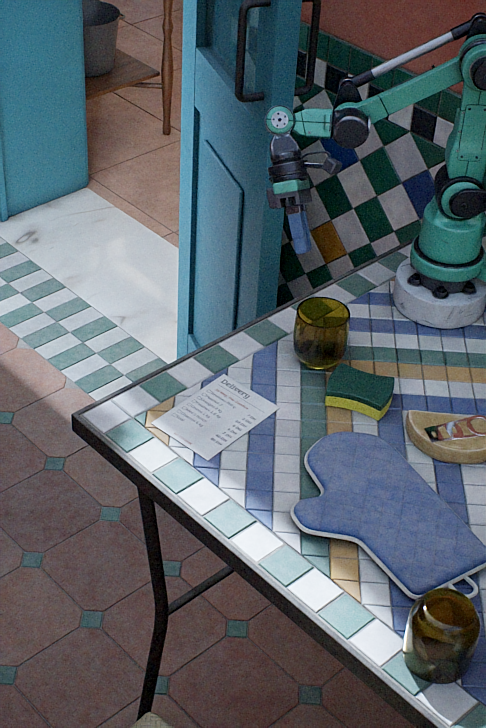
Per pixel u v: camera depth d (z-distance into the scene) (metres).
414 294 1.786
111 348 2.924
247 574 1.421
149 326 3.001
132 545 2.420
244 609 2.304
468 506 1.506
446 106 1.895
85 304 3.061
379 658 1.313
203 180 2.317
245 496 1.503
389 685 1.286
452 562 1.400
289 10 1.802
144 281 3.155
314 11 1.854
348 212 2.171
